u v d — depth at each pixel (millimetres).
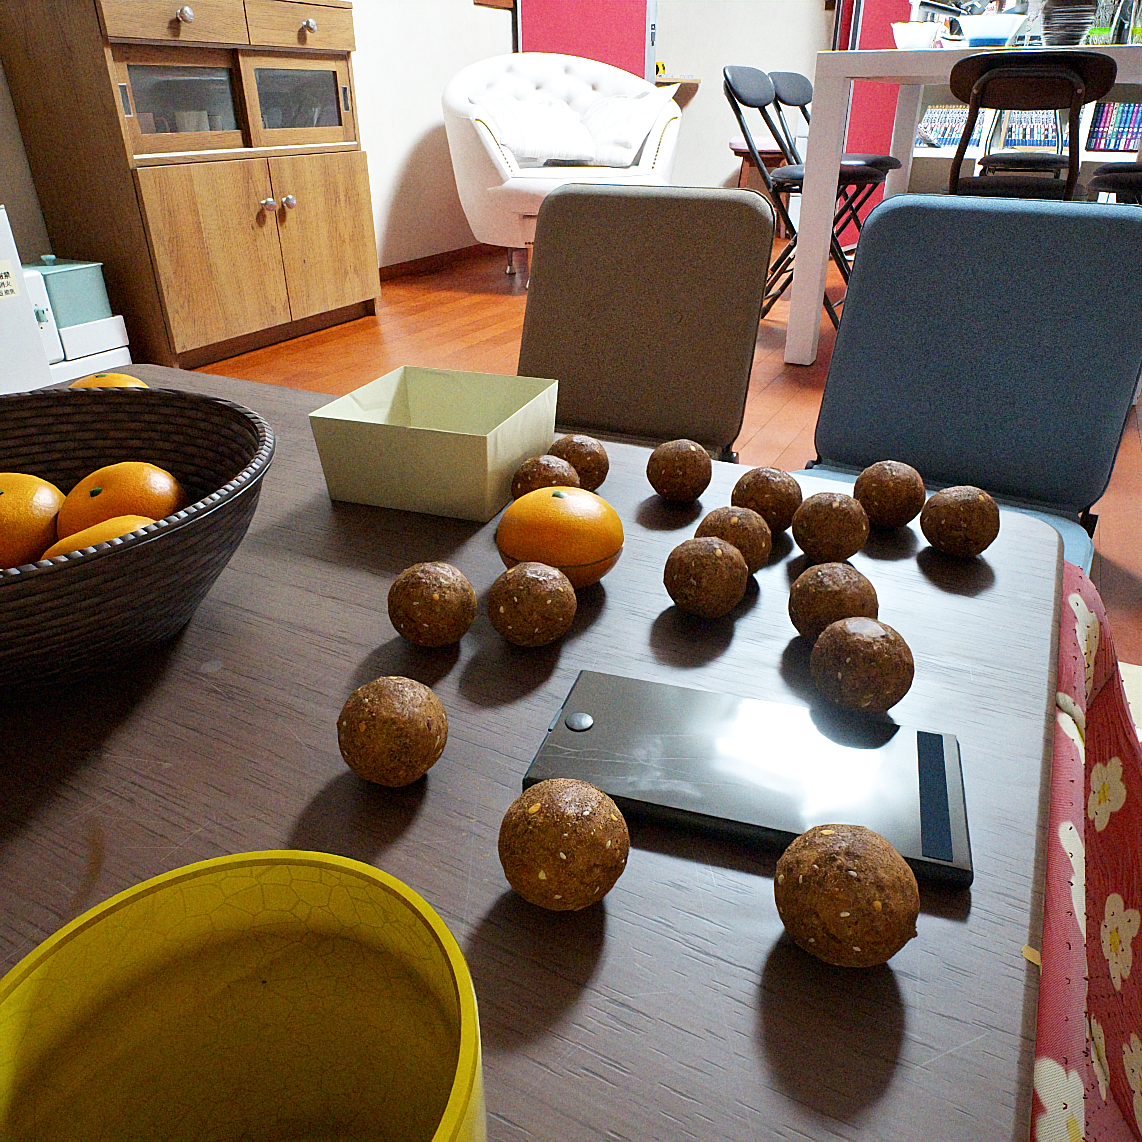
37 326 1808
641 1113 212
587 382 1594
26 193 2123
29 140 2063
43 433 475
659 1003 238
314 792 311
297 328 2551
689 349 1516
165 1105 177
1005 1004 237
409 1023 175
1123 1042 511
